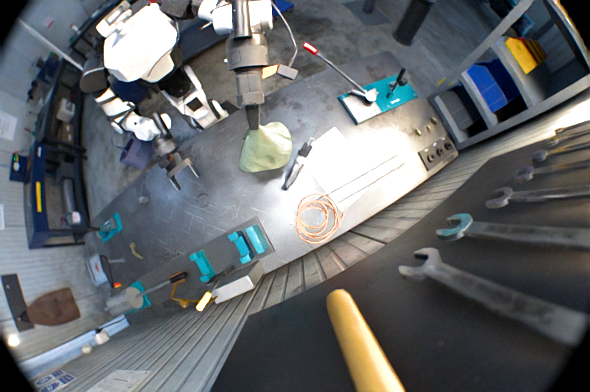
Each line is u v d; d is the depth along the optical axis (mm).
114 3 1246
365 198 798
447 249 249
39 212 822
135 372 240
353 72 860
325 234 788
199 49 1677
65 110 1501
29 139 902
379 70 860
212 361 275
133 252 784
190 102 920
